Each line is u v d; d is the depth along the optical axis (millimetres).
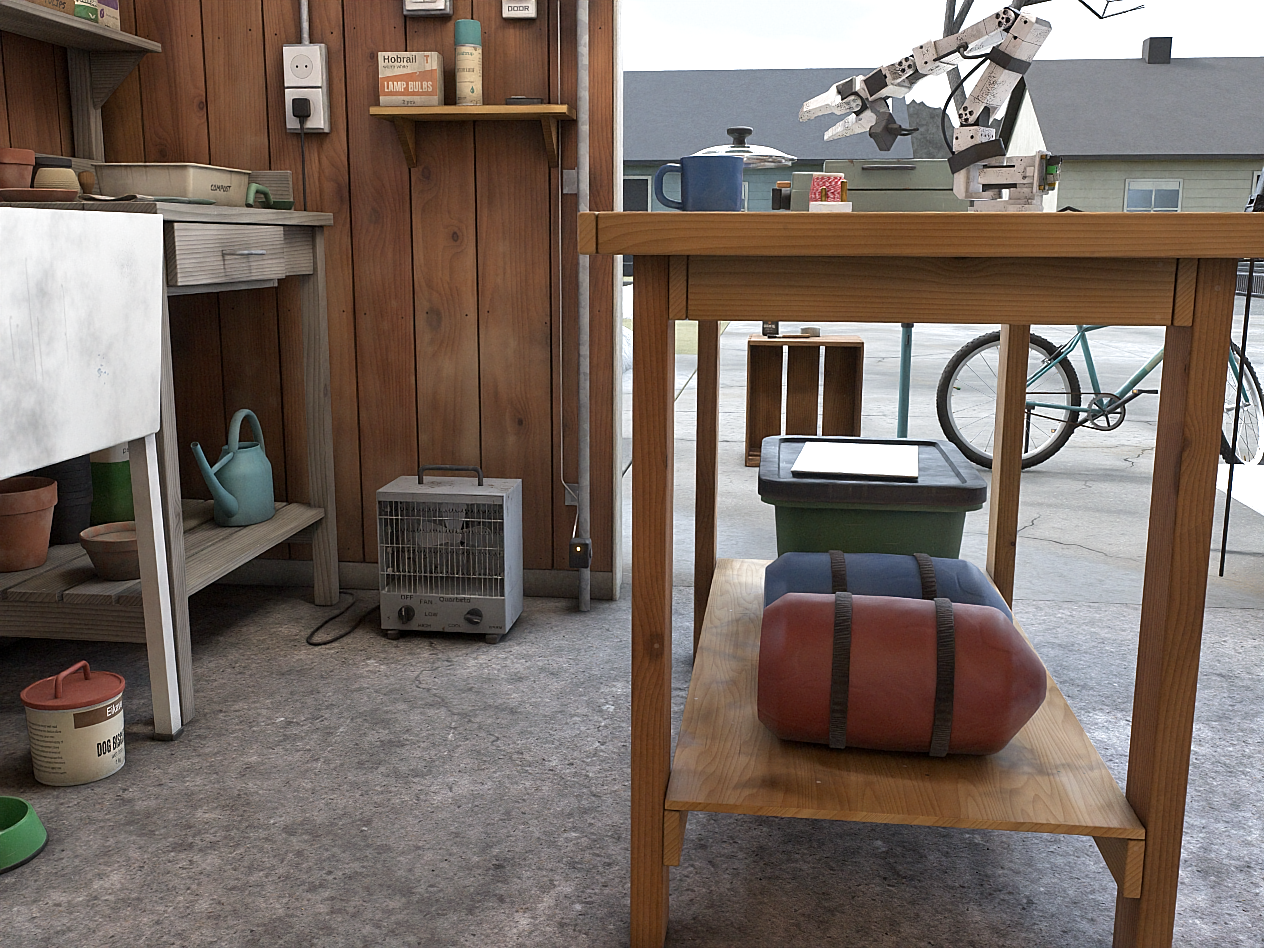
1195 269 1182
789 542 1876
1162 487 1273
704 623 1986
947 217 1155
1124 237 1138
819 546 1869
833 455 2055
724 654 1837
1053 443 4361
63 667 2341
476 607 2485
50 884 1553
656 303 1256
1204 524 1226
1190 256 1135
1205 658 2417
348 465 2813
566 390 2714
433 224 2684
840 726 1427
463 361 2733
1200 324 1191
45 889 1541
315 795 1805
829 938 1439
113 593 2038
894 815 1326
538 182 2636
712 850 1646
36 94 2500
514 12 2556
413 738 2013
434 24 2603
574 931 1452
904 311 1225
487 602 2480
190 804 1775
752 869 1597
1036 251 1150
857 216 1165
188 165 2328
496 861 1615
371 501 2823
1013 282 1206
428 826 1711
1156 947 1316
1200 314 1189
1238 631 2586
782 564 1676
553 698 2192
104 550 2075
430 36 2609
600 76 2578
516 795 1807
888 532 1849
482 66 2605
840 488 1815
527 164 2632
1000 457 2211
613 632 2563
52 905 1504
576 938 1437
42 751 1823
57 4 2269
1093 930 1458
